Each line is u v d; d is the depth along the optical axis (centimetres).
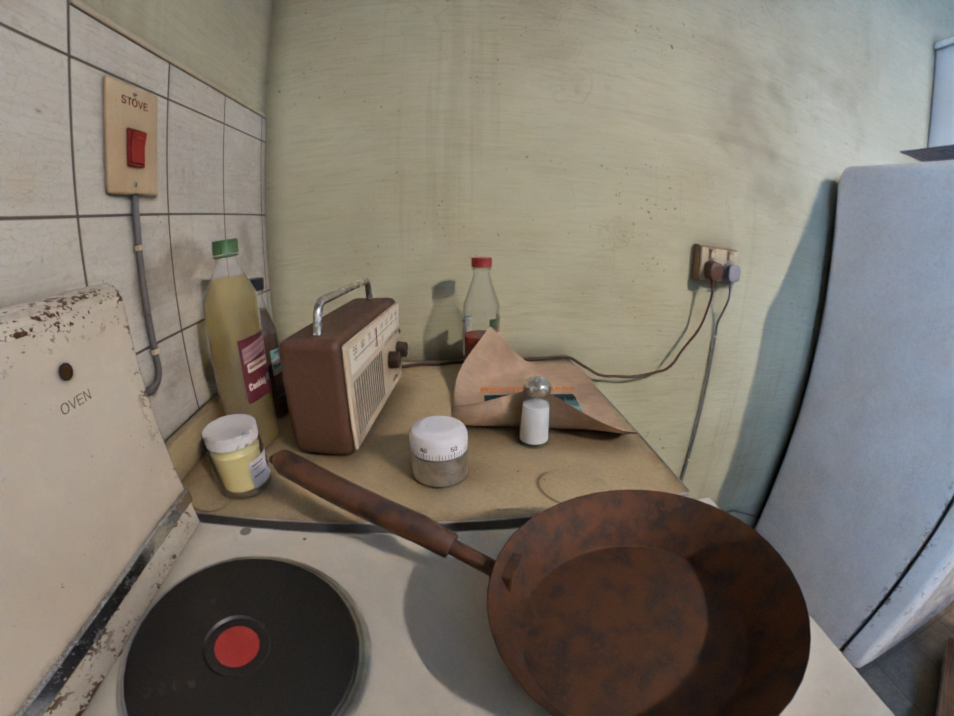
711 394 91.6
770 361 90.5
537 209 72.3
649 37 59.4
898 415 57.2
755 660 16.6
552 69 61.9
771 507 100.4
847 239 68.6
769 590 19.7
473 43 58.8
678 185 72.3
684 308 82.4
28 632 10.6
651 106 65.6
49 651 11.4
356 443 44.7
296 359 40.5
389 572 28.7
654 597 23.9
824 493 78.9
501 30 58.0
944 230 42.9
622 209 73.5
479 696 18.6
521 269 76.3
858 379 69.4
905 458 54.6
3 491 11.3
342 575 27.9
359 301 61.0
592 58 61.2
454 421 42.2
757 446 100.8
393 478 42.4
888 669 63.5
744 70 62.1
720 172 71.5
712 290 76.6
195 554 27.2
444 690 19.0
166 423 37.5
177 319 40.4
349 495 26.7
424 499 39.1
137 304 32.2
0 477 11.3
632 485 40.5
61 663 11.6
